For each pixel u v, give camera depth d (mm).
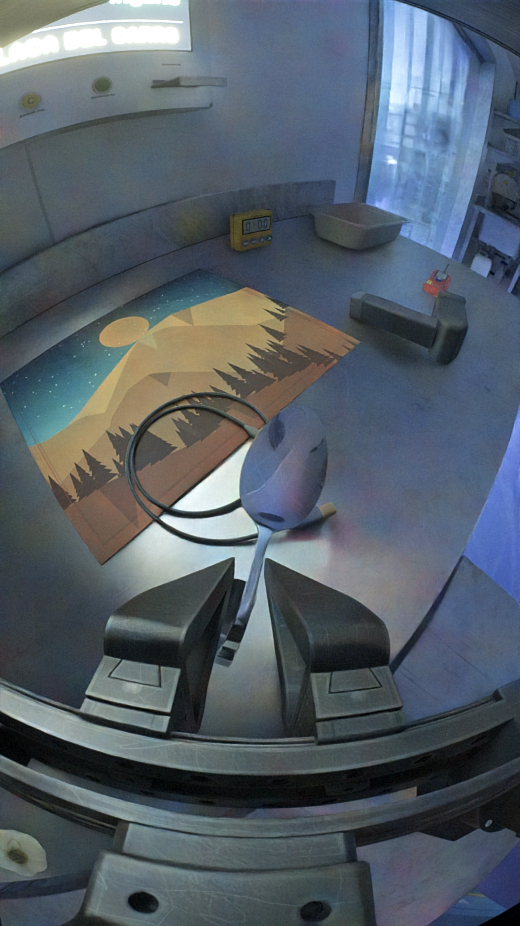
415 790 174
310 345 346
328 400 300
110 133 308
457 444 267
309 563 213
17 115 162
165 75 223
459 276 512
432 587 195
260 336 356
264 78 344
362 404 297
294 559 216
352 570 208
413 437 273
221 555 219
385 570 206
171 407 296
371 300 348
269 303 400
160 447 271
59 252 387
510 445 1315
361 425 282
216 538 226
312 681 54
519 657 247
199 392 301
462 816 106
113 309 414
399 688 262
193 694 78
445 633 291
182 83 209
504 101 799
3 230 315
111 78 190
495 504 1135
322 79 391
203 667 86
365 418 287
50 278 406
